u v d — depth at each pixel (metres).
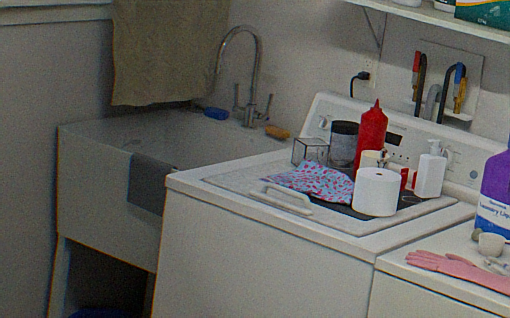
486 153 3.438
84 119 3.758
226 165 3.373
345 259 2.963
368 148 3.408
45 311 3.823
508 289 2.776
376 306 2.888
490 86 3.618
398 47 3.756
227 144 3.961
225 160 3.969
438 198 3.403
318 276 3.009
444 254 2.973
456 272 2.829
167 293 3.256
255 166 3.392
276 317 3.086
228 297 3.155
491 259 2.973
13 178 3.568
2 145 3.500
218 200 3.130
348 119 3.638
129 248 3.553
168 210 3.221
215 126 3.980
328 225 3.028
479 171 3.429
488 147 3.445
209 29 3.914
